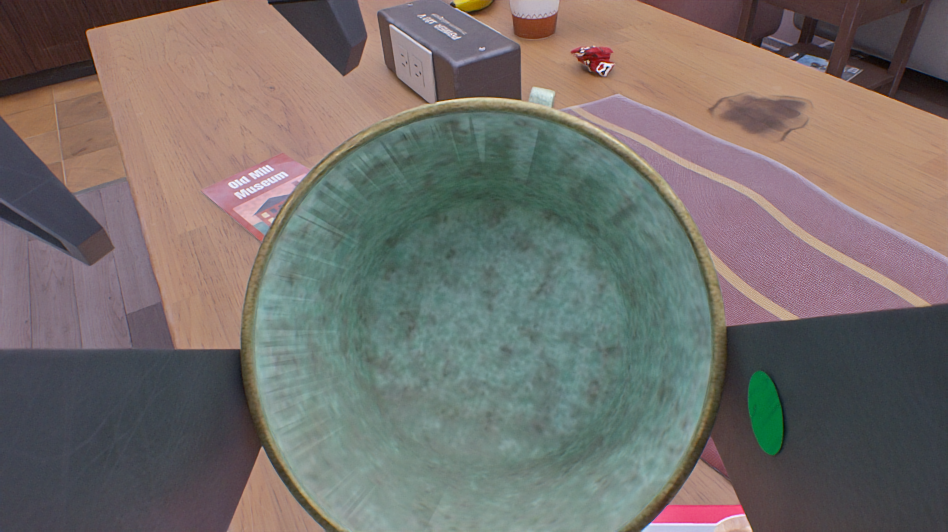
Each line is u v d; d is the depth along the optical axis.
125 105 0.841
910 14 2.259
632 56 0.864
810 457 0.075
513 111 0.106
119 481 0.073
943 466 0.052
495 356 0.150
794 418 0.078
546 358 0.149
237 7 1.123
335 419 0.125
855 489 0.065
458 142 0.119
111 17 3.136
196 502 0.090
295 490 0.103
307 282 0.122
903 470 0.057
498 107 0.106
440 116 0.108
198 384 0.092
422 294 0.153
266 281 0.109
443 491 0.128
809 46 2.633
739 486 0.098
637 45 0.891
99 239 0.107
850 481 0.066
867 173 0.621
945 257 0.516
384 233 0.142
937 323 0.052
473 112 0.108
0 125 0.093
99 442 0.069
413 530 0.110
